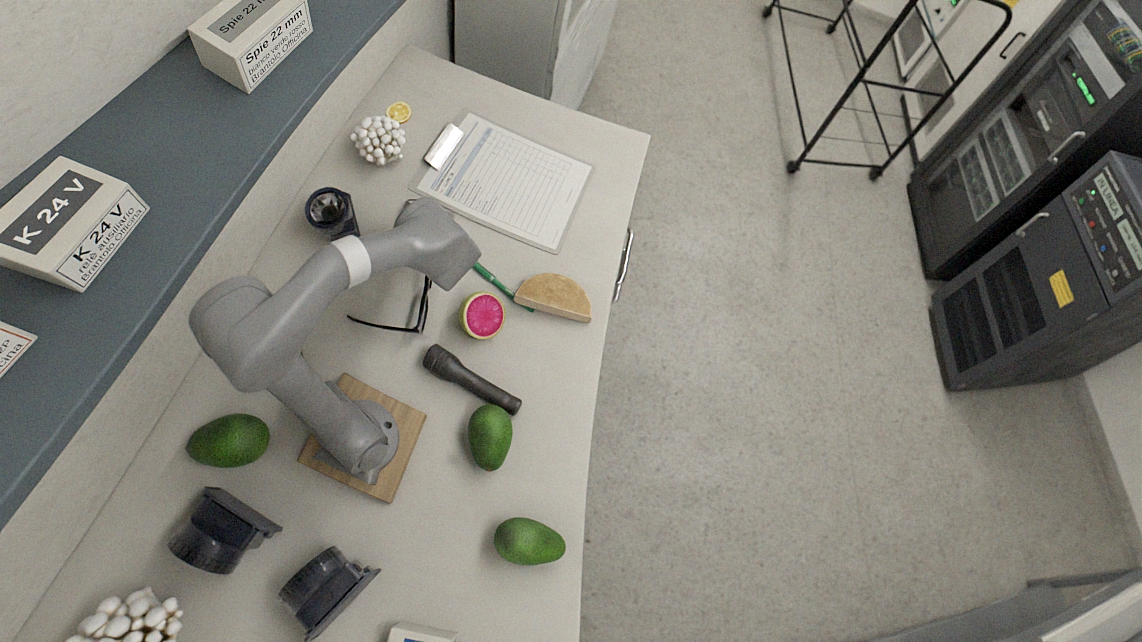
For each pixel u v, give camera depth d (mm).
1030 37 2336
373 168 552
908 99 3101
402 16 714
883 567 1002
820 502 1123
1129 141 1784
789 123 2518
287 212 383
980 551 1161
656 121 2020
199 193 154
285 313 149
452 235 352
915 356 1797
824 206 2213
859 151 2653
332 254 211
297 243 371
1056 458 1635
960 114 2571
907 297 2035
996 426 1669
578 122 939
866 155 2659
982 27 2711
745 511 992
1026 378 1762
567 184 815
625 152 963
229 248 254
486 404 436
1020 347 1511
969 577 1058
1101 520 1419
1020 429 1701
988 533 1235
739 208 1937
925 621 872
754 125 2363
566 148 875
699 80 2370
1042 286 1564
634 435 1016
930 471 1383
